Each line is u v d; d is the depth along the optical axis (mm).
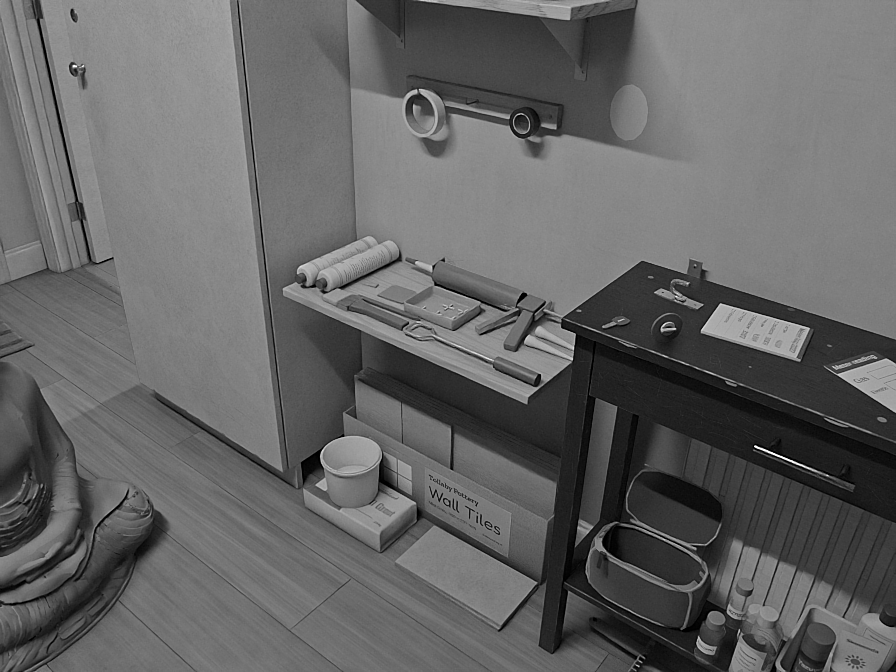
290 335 1833
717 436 1156
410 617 1713
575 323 1211
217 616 1688
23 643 1540
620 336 1176
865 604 1330
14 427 1487
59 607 1565
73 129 2914
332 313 1626
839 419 1002
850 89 1104
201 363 2022
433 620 1693
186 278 1900
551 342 1527
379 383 1945
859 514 1273
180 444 2197
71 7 1756
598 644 1644
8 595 1497
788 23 1121
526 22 1388
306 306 1844
